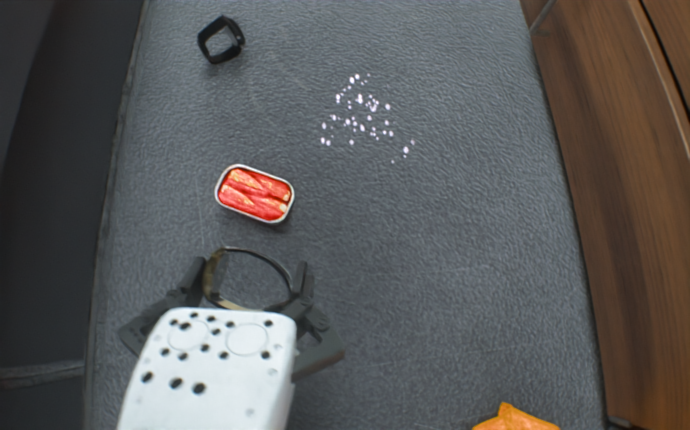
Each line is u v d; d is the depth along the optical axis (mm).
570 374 470
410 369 470
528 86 610
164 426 179
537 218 538
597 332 488
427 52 624
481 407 457
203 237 516
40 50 352
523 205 544
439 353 477
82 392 404
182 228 519
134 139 560
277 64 608
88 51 440
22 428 289
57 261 380
